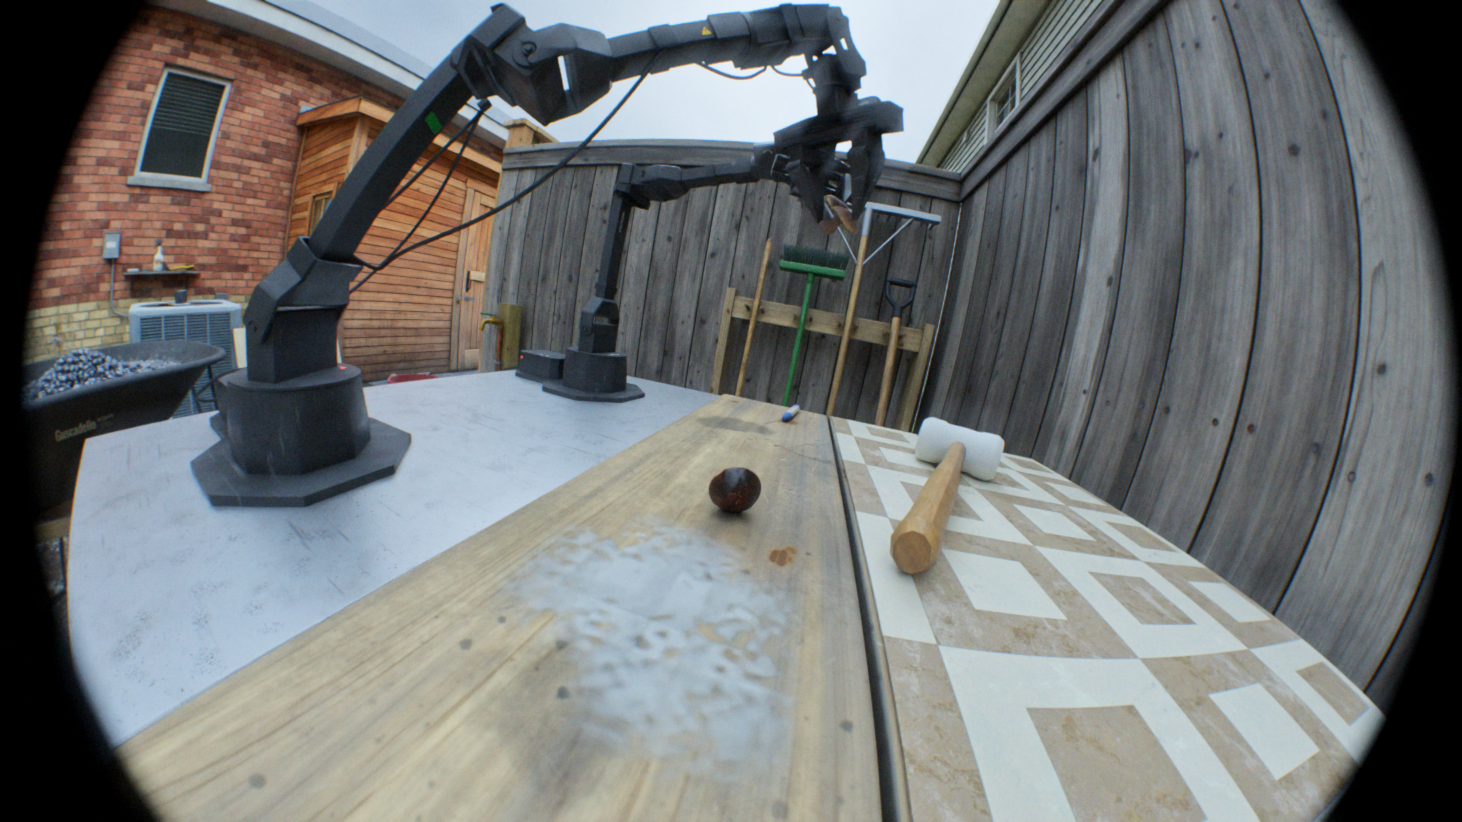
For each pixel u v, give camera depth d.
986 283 1.031
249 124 1.397
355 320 2.290
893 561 0.204
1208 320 0.288
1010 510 0.313
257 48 1.068
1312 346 0.139
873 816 0.069
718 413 0.513
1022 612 0.162
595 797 0.066
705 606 0.148
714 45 0.260
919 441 0.425
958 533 0.252
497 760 0.067
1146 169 0.382
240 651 0.070
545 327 1.824
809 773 0.083
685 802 0.070
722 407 0.557
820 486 0.311
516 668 0.098
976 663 0.127
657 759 0.081
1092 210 0.540
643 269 1.664
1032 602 0.171
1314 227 0.117
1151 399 0.383
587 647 0.114
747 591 0.163
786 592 0.168
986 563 0.212
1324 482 0.114
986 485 0.382
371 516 0.198
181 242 1.154
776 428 0.487
